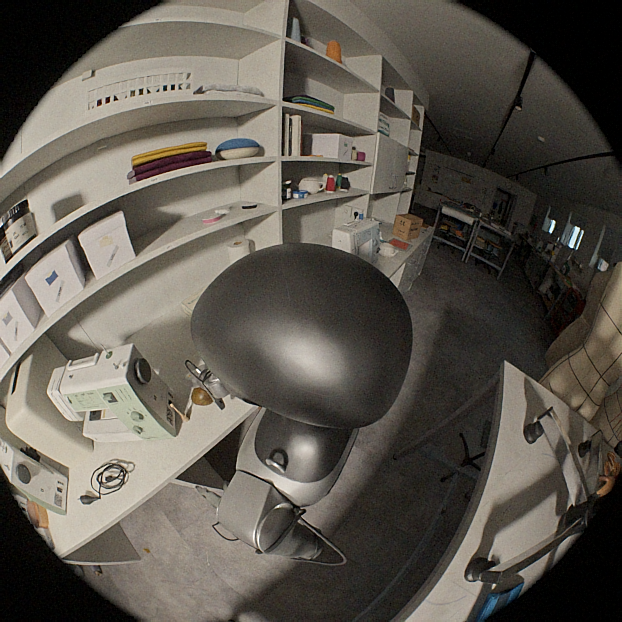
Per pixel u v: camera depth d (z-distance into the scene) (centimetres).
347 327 8.3
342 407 8.6
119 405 35.5
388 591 31.4
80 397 29.8
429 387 147.2
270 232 95.6
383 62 69.6
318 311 8.4
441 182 658.3
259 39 28.5
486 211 589.7
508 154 207.8
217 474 94.8
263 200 87.0
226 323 9.4
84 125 13.7
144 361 42.5
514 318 218.6
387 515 81.2
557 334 171.1
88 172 32.6
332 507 87.5
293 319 8.4
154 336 79.8
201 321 10.6
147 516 63.0
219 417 57.8
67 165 23.3
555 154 78.1
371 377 8.3
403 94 115.7
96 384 31.2
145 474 38.8
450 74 70.1
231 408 60.5
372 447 115.3
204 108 43.1
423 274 281.0
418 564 51.7
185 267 90.4
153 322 86.2
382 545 66.7
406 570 39.0
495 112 94.8
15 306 15.6
